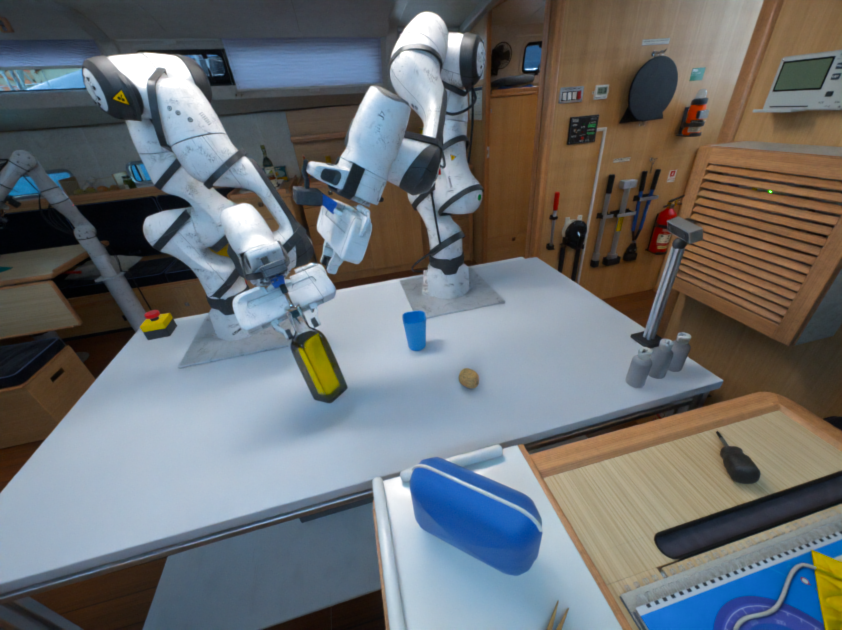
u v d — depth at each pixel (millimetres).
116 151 2839
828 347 916
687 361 848
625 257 2499
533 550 366
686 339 776
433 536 448
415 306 1163
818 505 477
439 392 821
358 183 579
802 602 369
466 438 704
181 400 866
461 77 843
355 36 2468
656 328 895
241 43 2332
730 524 465
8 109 2217
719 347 1205
